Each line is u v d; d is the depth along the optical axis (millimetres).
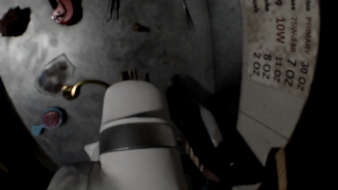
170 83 343
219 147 177
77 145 293
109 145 84
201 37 326
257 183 327
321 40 97
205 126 195
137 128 89
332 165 103
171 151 94
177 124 274
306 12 100
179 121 240
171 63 322
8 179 412
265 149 279
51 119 226
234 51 283
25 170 898
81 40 214
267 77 224
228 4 234
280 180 165
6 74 145
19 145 789
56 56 201
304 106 161
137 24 225
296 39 137
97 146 303
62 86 228
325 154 121
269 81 222
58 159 278
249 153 345
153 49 289
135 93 119
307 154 161
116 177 71
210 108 445
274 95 223
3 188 382
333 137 106
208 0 281
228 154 160
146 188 69
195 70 359
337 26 64
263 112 264
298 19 118
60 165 287
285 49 165
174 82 347
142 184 70
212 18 302
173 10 267
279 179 168
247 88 292
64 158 286
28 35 150
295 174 159
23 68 168
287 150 212
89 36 219
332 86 100
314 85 132
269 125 254
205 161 311
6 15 85
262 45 207
